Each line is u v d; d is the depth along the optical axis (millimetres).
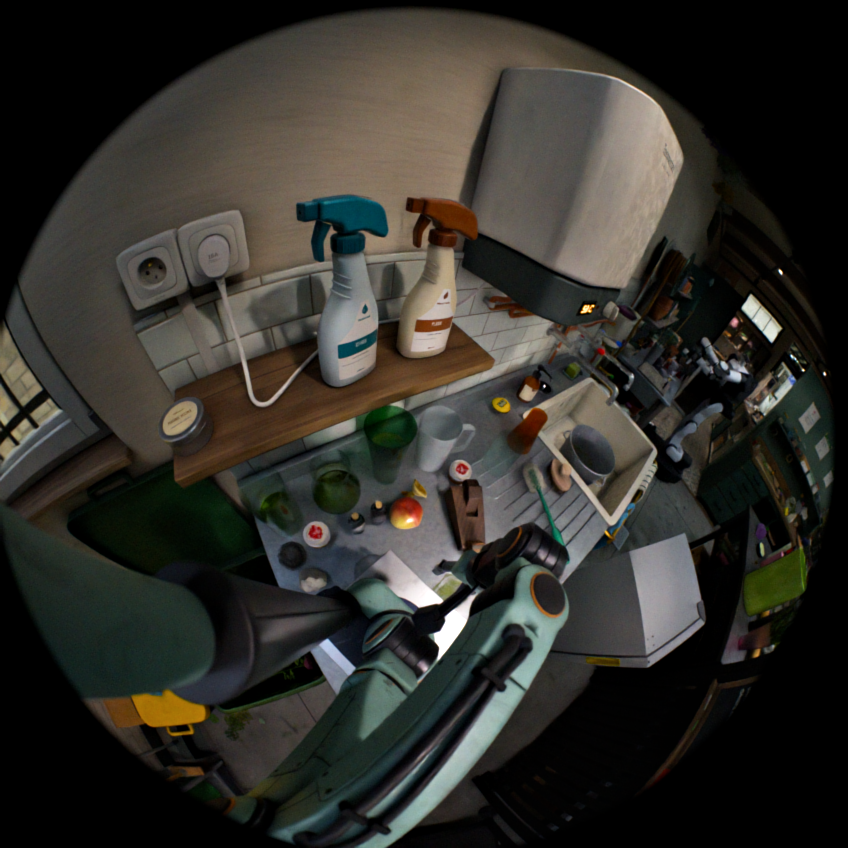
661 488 1980
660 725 365
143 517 439
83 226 89
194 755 420
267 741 670
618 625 659
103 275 154
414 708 85
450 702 80
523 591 129
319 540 572
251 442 306
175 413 269
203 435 284
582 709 799
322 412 349
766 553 663
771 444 1228
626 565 715
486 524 699
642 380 1484
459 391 905
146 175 111
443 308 369
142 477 389
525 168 262
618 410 1109
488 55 126
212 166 158
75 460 281
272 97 122
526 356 960
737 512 1456
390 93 171
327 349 320
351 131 205
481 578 222
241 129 139
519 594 127
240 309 324
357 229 227
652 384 1430
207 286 273
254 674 54
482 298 592
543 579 135
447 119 228
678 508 1858
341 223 210
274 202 241
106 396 255
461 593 235
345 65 116
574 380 1168
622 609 669
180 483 263
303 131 180
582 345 1233
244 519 650
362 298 292
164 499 459
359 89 154
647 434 2131
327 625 177
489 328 701
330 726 108
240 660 53
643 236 285
